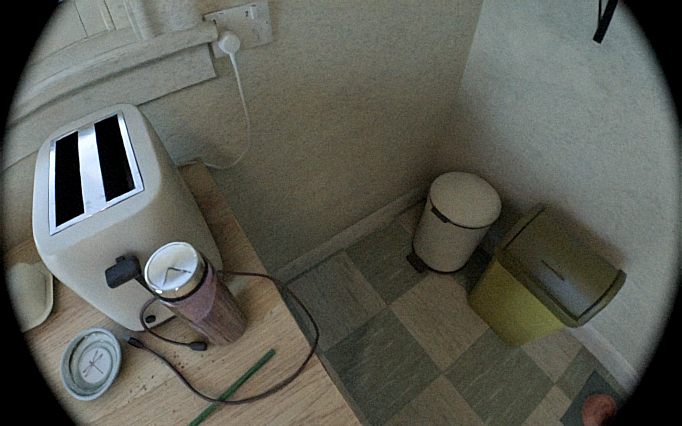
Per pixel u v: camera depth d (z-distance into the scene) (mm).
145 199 287
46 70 388
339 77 721
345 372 1012
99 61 389
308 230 1092
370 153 1008
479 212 977
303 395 345
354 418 330
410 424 909
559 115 812
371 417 923
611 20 585
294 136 759
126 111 385
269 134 709
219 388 346
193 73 503
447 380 993
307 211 1009
